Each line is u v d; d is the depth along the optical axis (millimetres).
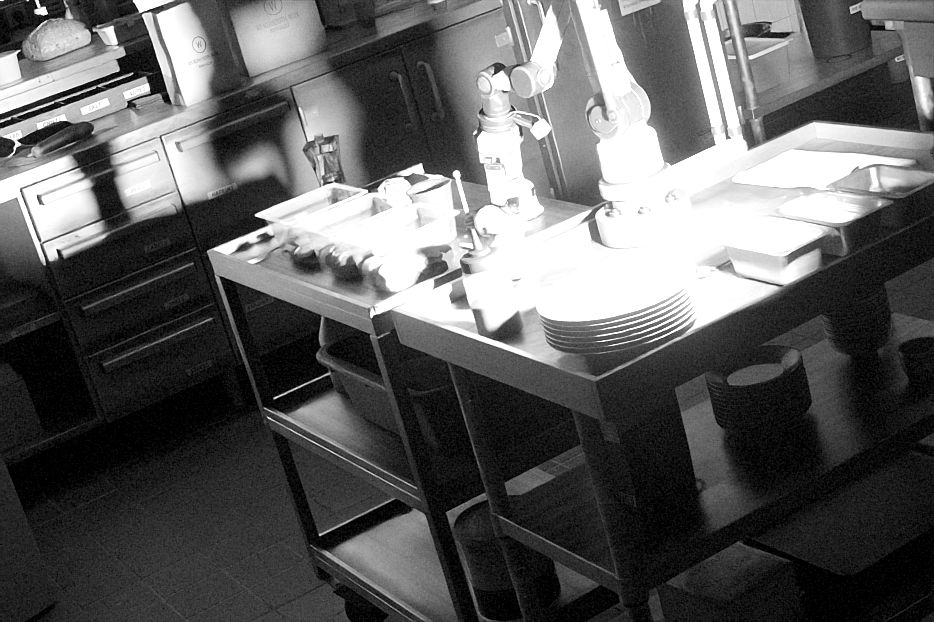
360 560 3633
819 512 3107
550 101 5450
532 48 5391
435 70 5294
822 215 2720
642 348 2498
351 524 3774
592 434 2492
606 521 2540
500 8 5368
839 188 2709
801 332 4652
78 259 4866
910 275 4814
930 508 3015
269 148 5082
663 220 2900
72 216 4838
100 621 4176
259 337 5160
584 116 5516
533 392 2530
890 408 2852
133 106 5168
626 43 5547
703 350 2430
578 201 5556
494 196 3185
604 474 2513
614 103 2833
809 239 2587
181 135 4950
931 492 3065
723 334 2442
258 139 5061
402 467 3192
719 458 2851
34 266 4940
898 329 3137
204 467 4912
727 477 2781
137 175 4908
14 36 7325
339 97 5159
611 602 3237
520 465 3094
